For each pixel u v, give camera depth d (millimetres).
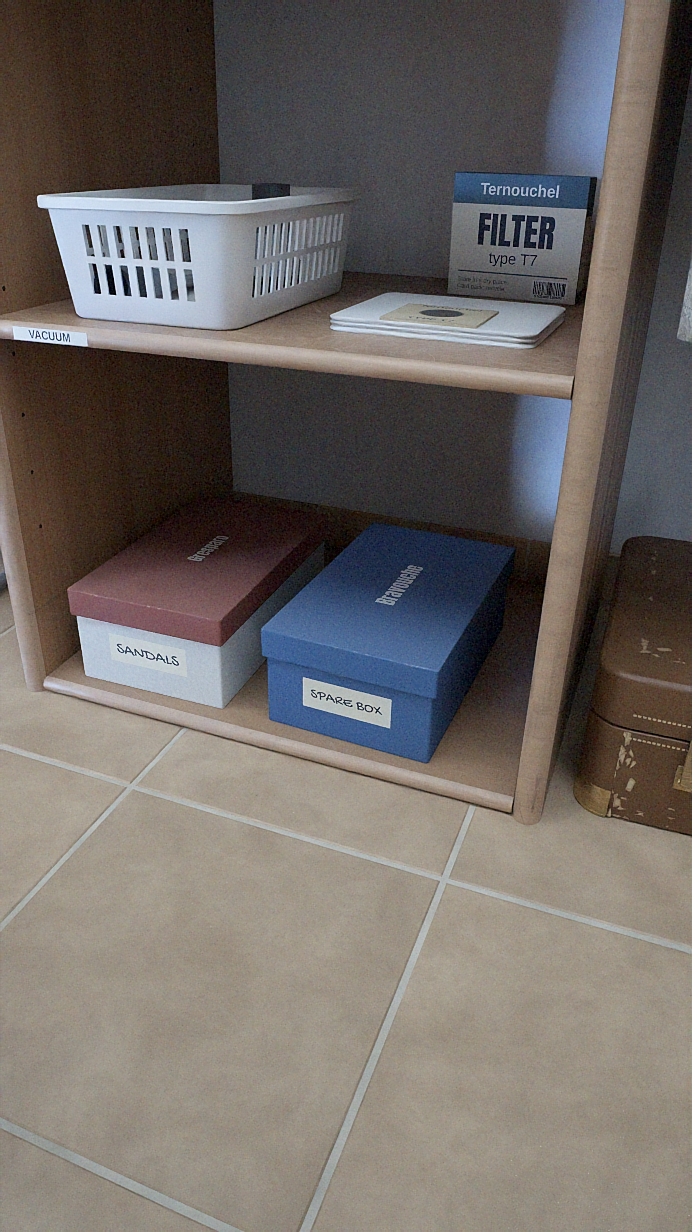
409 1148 565
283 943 713
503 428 1197
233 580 997
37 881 767
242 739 942
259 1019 649
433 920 737
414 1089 602
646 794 824
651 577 956
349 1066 617
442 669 846
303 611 935
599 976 688
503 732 945
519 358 705
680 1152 564
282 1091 599
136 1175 546
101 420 1034
